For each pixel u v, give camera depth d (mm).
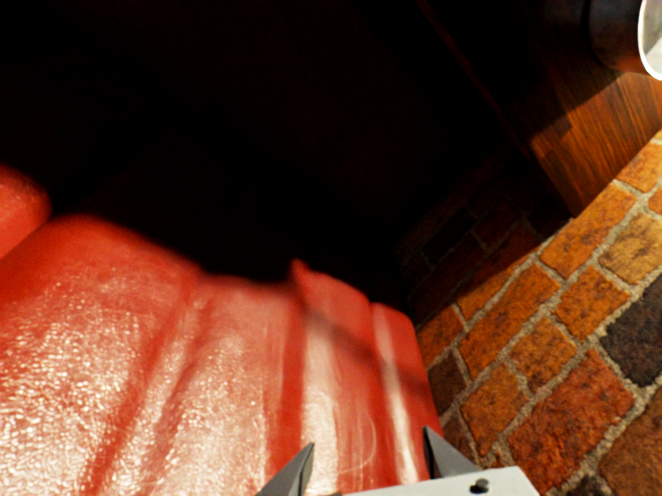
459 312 592
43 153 279
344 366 387
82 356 210
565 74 442
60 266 234
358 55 613
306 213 569
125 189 320
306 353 366
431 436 176
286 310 376
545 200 644
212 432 238
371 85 645
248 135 576
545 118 454
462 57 371
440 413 497
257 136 583
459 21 348
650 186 540
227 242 385
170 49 488
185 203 365
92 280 243
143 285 270
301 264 459
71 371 201
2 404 172
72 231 258
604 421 386
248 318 328
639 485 338
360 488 297
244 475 235
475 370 509
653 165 561
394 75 657
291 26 547
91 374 208
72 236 255
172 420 228
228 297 329
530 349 483
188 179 395
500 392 469
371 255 656
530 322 508
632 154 580
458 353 543
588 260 519
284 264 427
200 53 505
